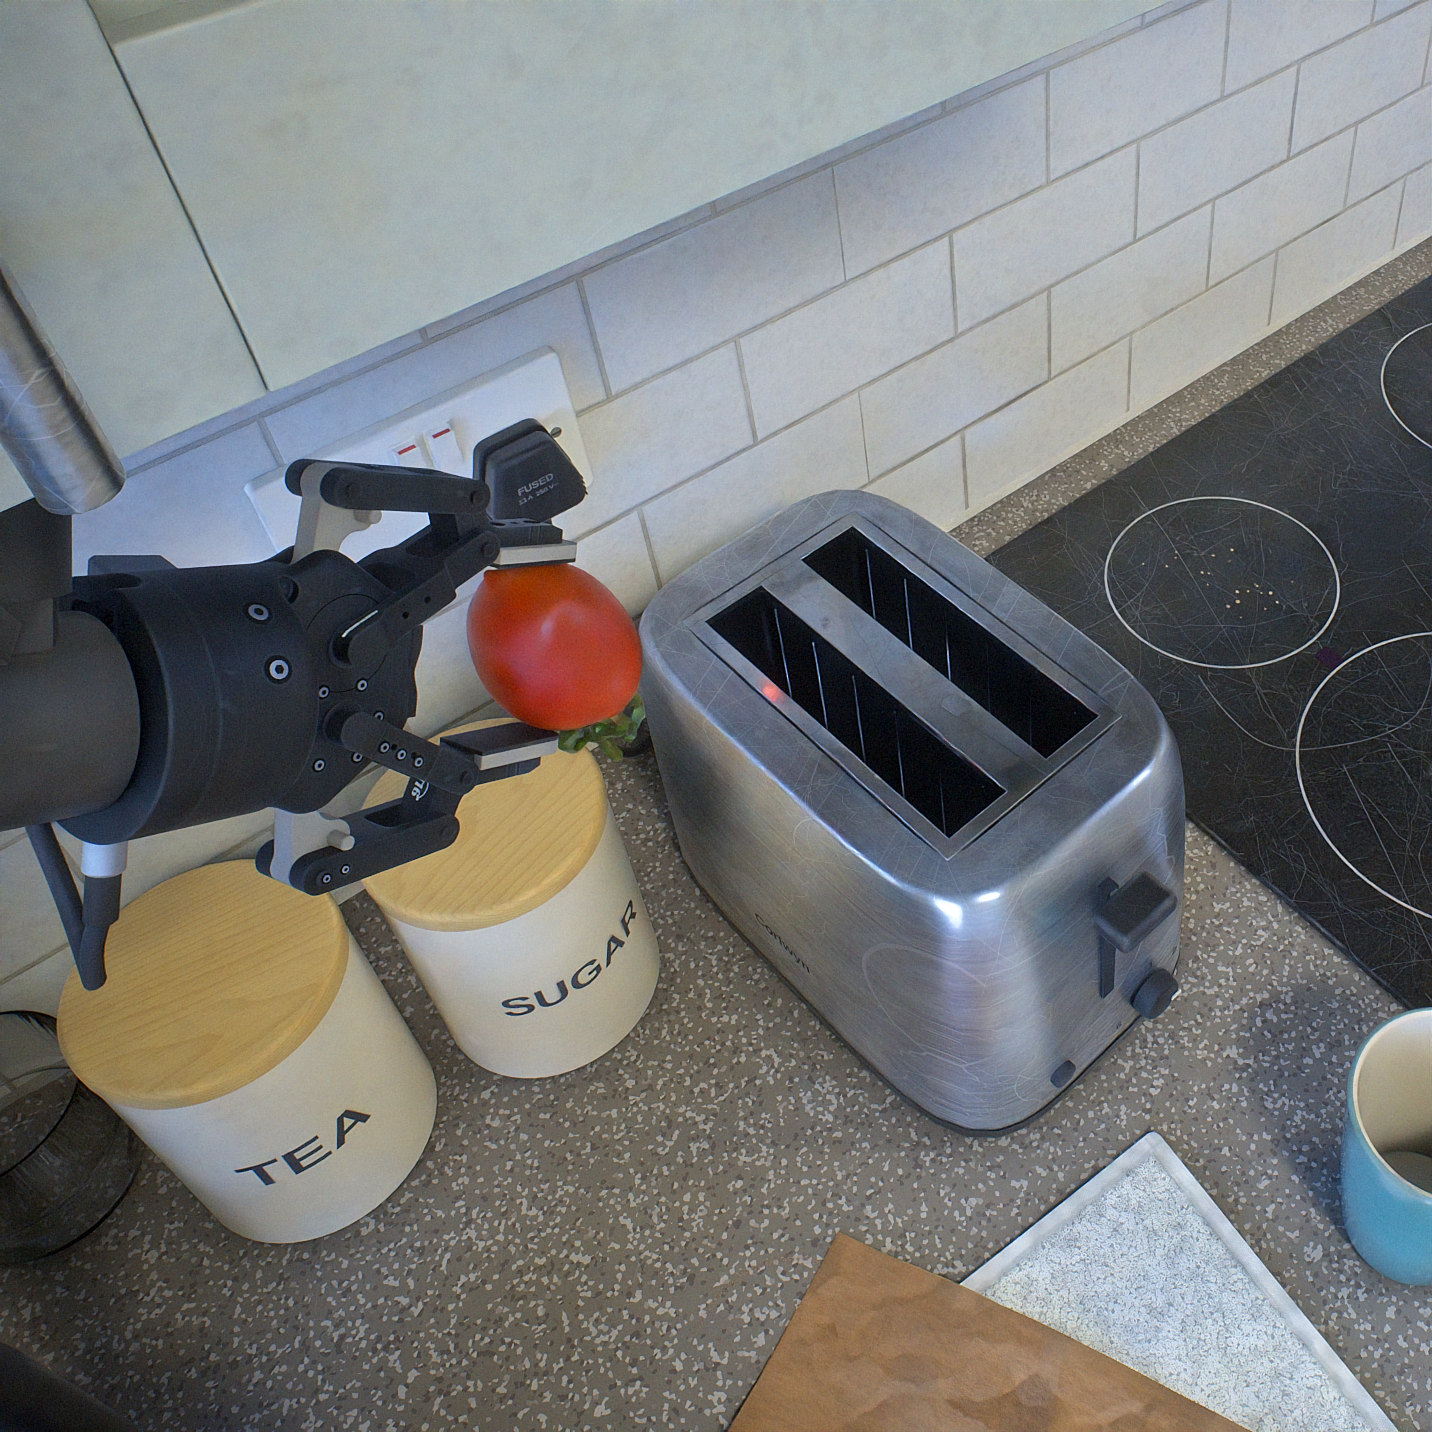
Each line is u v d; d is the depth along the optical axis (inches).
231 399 11.07
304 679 17.55
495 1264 27.23
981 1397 25.52
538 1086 29.57
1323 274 47.21
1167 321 42.65
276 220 10.62
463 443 28.14
